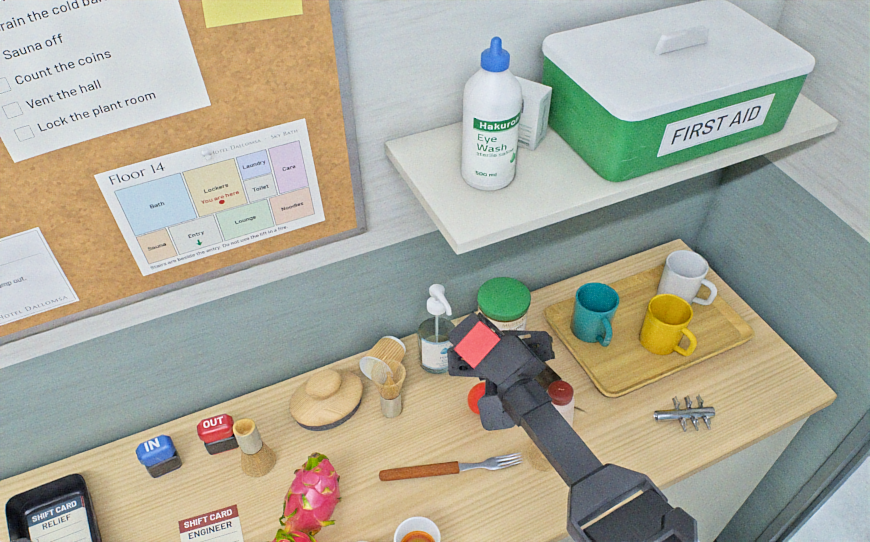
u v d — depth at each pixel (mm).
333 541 1005
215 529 1013
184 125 774
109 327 951
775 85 869
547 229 1232
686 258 1295
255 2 712
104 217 809
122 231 833
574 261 1341
